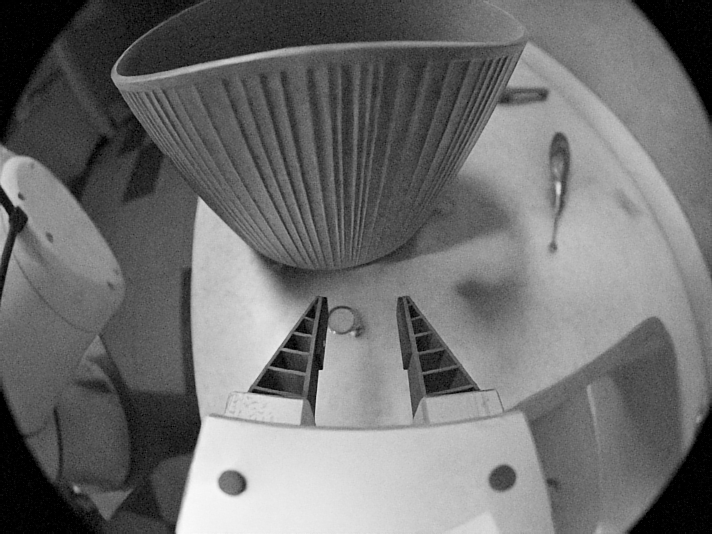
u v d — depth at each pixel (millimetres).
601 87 280
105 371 253
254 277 200
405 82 55
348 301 194
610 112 281
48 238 85
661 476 114
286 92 52
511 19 80
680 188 192
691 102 116
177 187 1400
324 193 90
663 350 175
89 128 1432
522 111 317
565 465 254
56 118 972
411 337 102
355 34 169
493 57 55
